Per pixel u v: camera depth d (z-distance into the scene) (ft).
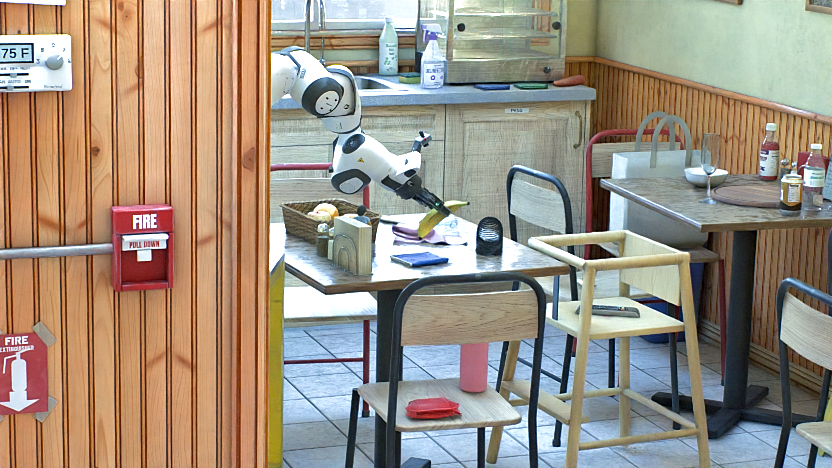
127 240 10.106
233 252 10.476
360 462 18.252
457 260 16.203
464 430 19.323
